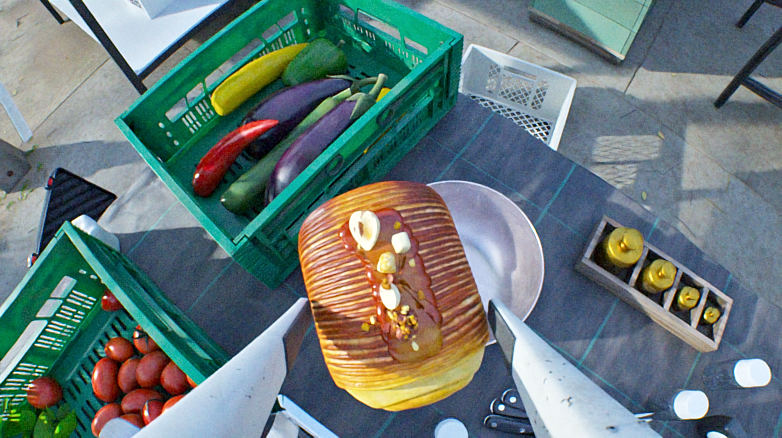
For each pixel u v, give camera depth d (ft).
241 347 1.695
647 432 0.244
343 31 2.269
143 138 1.813
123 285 1.334
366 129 1.618
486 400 1.546
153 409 1.371
